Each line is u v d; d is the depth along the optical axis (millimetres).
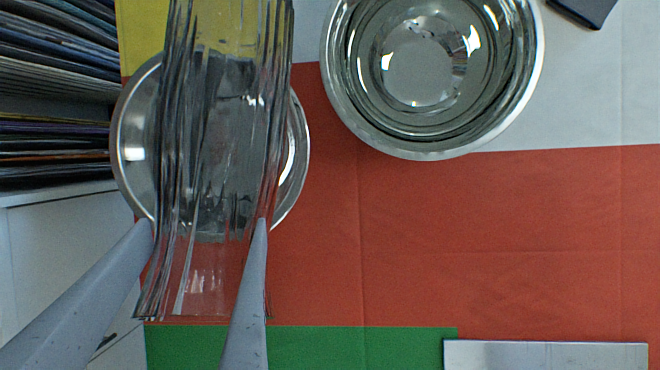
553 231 572
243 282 143
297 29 596
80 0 962
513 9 464
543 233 574
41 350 115
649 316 565
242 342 117
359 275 614
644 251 559
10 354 112
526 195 573
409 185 593
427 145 489
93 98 1299
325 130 603
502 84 498
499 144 572
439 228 593
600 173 558
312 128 605
